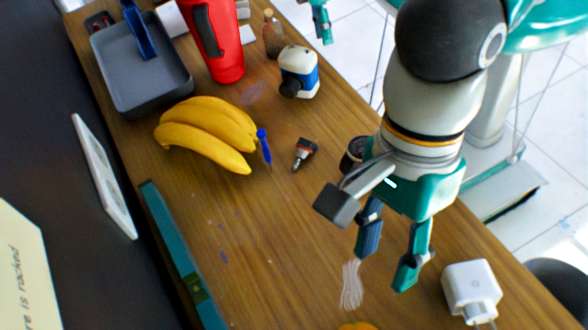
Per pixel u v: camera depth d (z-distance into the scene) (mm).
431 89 322
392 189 379
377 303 604
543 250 1500
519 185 1472
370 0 2345
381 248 646
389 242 649
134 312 430
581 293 1273
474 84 308
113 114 878
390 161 358
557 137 1730
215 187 747
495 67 1243
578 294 1285
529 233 1539
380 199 403
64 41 978
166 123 730
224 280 654
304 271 644
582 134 1721
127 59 961
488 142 1476
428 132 333
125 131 848
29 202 320
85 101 822
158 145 817
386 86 346
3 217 261
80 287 330
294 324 605
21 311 227
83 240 394
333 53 2166
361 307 604
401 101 335
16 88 436
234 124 720
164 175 777
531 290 585
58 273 305
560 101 1820
